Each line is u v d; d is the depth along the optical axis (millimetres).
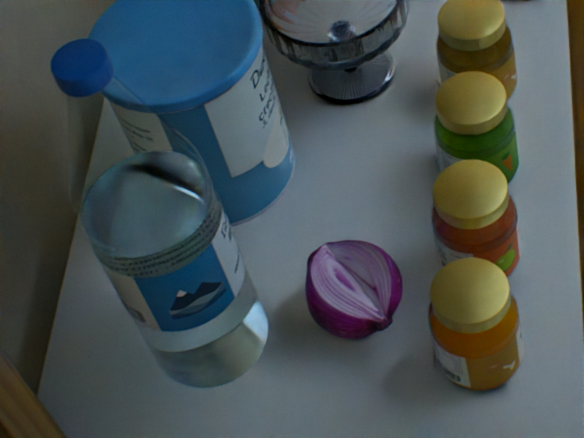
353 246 966
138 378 986
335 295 943
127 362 996
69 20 1213
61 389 990
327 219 1050
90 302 1035
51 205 1148
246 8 976
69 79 743
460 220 925
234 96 956
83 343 1013
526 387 933
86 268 1056
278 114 1031
